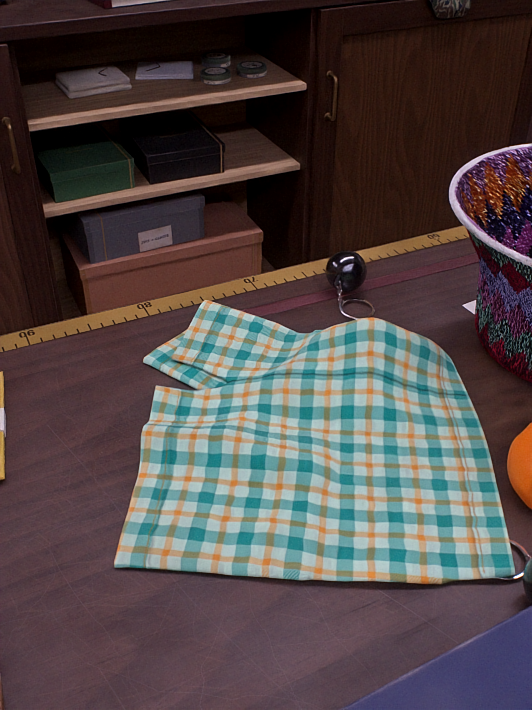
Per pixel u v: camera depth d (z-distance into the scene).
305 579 0.433
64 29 1.528
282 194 2.143
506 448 0.525
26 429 0.537
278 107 2.028
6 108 1.561
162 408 0.544
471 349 0.616
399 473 0.498
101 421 0.544
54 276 1.834
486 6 1.922
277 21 1.912
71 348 0.613
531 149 0.623
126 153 1.852
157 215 1.957
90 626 0.413
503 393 0.572
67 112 1.686
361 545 0.451
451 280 0.700
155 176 1.879
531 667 0.347
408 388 0.551
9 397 0.565
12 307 1.816
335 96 1.835
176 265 2.042
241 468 0.492
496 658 0.350
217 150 1.904
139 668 0.394
